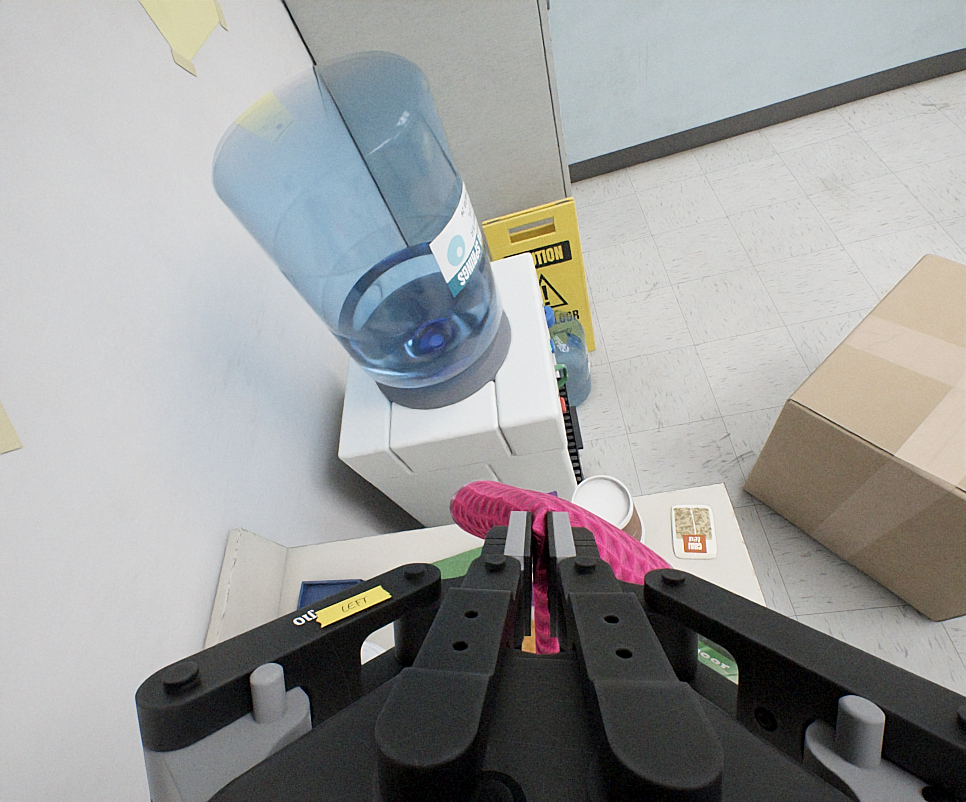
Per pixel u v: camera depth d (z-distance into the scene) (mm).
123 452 491
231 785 56
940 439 848
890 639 1127
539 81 1217
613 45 1835
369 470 709
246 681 75
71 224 484
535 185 1467
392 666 105
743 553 513
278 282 834
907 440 863
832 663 72
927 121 1884
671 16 1765
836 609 1185
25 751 364
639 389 1656
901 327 972
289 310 851
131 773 437
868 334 985
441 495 807
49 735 382
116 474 480
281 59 1002
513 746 60
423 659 69
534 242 1455
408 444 649
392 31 1109
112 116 558
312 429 851
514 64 1181
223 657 78
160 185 610
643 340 1751
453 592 89
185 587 532
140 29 628
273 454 731
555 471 748
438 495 806
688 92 1994
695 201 2027
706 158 2141
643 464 1518
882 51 1899
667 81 1953
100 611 439
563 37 1804
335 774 57
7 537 381
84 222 498
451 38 1128
